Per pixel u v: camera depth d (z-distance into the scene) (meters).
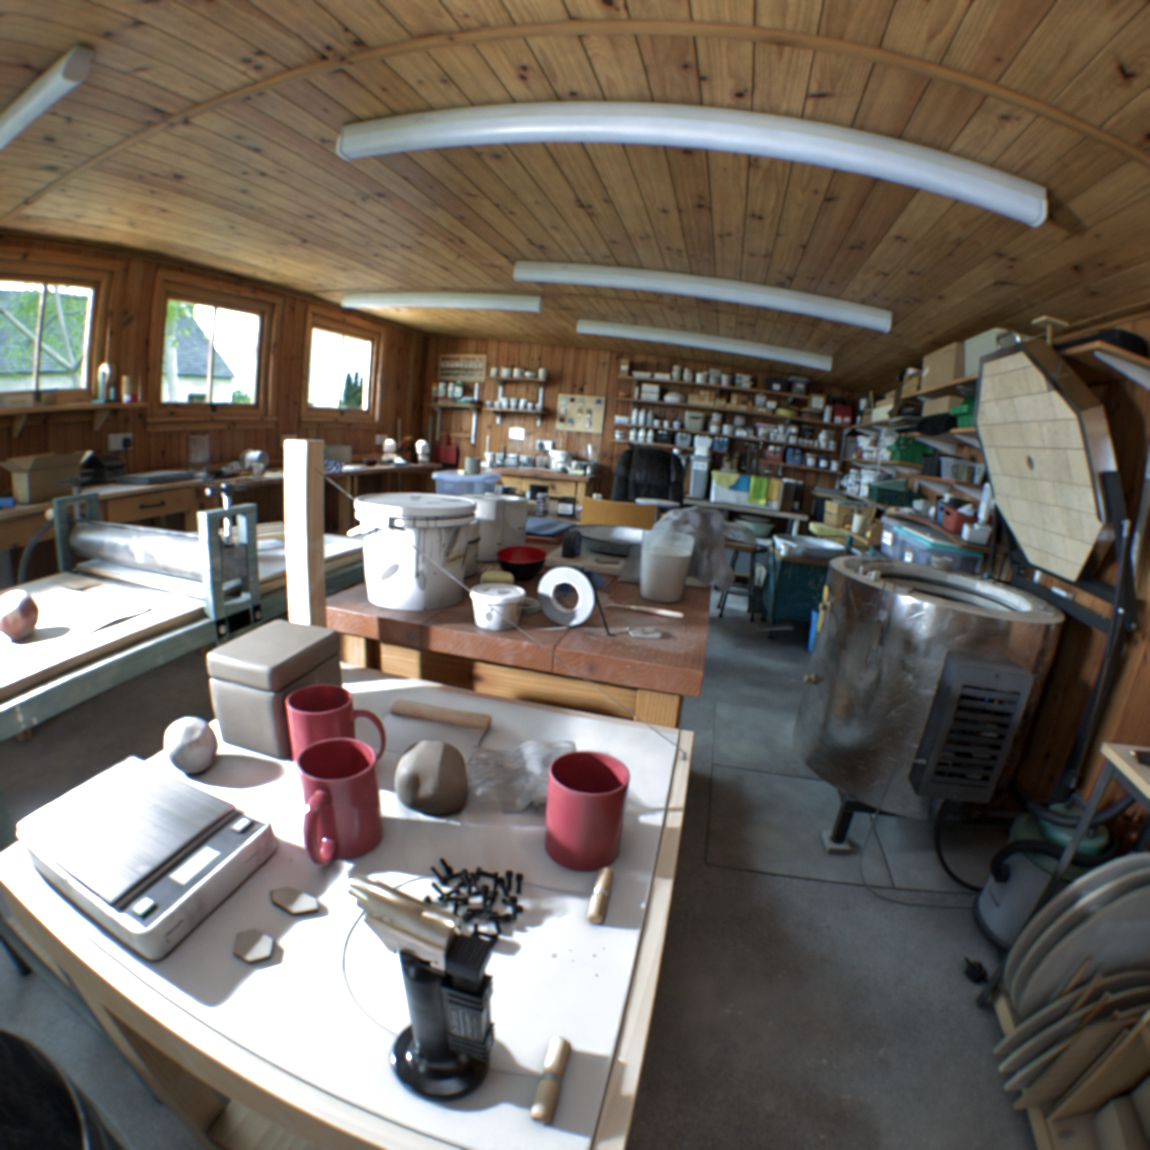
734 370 4.881
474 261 2.589
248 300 3.046
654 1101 0.884
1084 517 1.326
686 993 1.159
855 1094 0.874
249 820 0.487
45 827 0.381
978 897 1.335
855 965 1.233
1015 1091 0.792
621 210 1.742
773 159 1.192
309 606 0.829
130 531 0.909
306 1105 0.268
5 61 0.324
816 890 1.515
